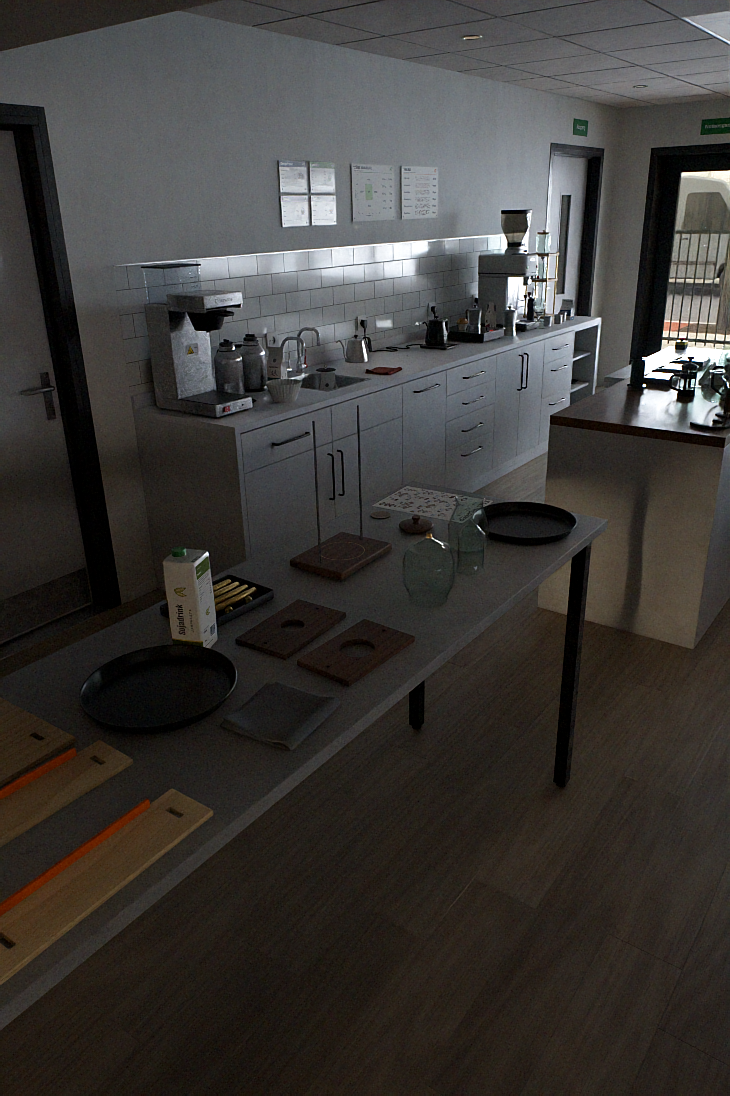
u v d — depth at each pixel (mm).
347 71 4333
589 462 3348
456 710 2978
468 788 2577
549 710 2965
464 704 3013
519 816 2453
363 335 4939
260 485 3507
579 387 6311
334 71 4253
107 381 3529
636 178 7406
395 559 2025
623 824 2412
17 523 3445
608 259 7786
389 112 4688
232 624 1724
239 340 4112
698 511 3146
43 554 3580
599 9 3573
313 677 1521
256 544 3568
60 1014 1879
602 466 3320
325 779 2633
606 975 1941
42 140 3064
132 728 1343
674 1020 1830
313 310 4520
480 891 2188
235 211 3910
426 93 4933
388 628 1667
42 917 1003
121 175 3371
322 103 4232
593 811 2466
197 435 3459
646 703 2992
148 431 3648
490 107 5547
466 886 2205
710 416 3298
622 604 3469
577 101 6580
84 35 3114
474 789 2572
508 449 5425
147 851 1103
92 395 3483
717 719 2890
